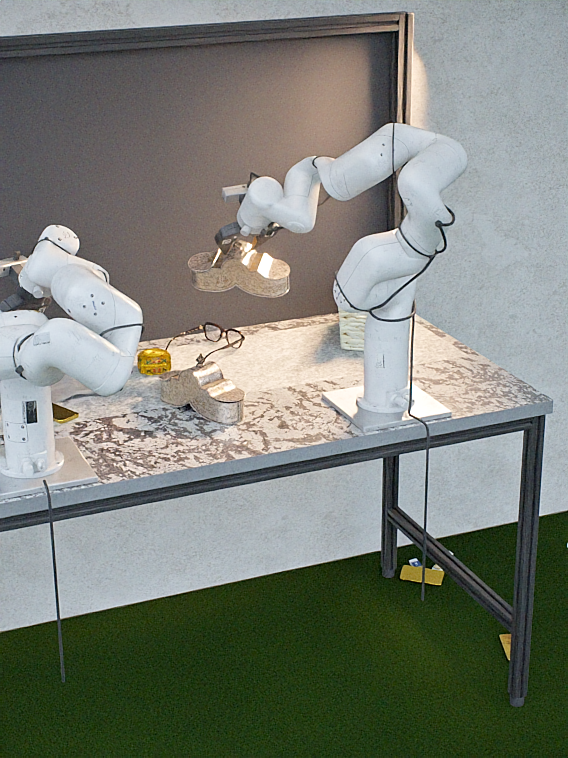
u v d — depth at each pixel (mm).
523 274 3842
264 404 2970
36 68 3019
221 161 3265
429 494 3973
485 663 3434
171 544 3695
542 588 3771
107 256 3230
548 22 3604
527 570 3129
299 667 3424
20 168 3079
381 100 3378
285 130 3303
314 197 2872
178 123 3191
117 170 3170
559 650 3486
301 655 3474
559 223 3831
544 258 3851
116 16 3163
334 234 3450
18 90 3019
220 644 3524
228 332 3400
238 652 3489
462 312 3806
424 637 3547
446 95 3561
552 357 3979
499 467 4039
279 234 3390
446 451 3945
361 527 3919
